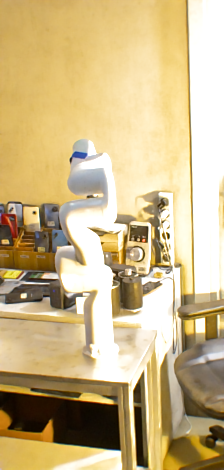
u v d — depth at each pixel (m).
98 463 2.825
